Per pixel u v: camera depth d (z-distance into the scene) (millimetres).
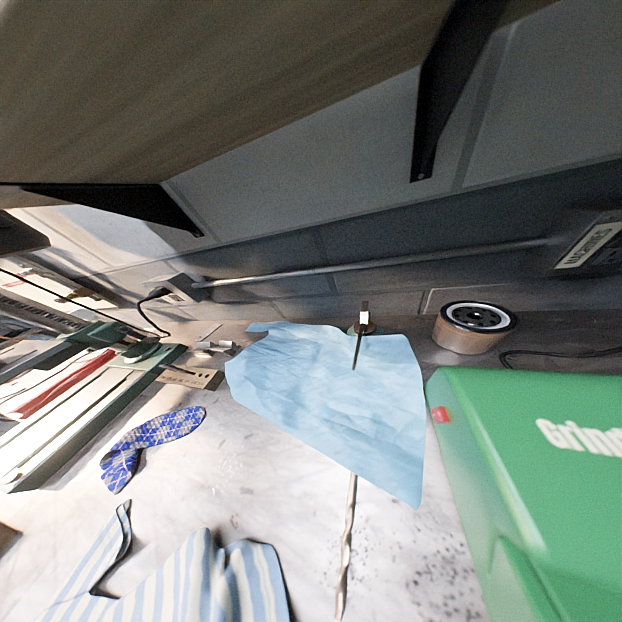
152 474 250
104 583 177
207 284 420
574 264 212
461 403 134
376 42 105
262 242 314
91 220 335
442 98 131
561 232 205
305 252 317
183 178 243
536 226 224
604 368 232
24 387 609
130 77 85
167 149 163
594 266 210
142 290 533
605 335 266
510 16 114
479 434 115
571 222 194
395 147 185
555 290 299
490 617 118
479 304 278
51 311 339
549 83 140
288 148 199
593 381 127
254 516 192
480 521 119
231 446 257
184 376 367
